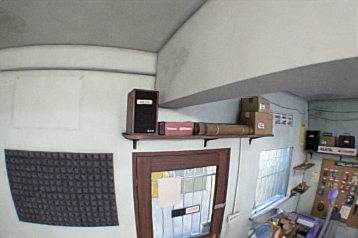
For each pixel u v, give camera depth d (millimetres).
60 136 899
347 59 168
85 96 975
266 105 1455
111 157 1042
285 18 276
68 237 874
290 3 251
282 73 328
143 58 1151
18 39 591
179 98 815
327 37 194
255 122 1362
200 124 1103
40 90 815
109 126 1059
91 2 521
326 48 202
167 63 977
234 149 1575
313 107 2428
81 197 935
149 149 1193
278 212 1919
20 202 692
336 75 251
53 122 874
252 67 394
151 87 1188
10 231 597
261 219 1920
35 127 807
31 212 723
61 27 655
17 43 629
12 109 705
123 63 1085
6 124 680
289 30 275
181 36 803
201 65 625
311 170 2396
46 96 841
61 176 879
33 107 795
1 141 655
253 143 1712
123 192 1103
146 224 1182
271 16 312
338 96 1756
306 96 2182
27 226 704
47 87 840
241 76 433
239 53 435
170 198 1296
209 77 577
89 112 993
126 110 1111
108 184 1038
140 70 1145
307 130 2347
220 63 518
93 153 999
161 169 1240
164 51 1043
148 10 652
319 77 296
